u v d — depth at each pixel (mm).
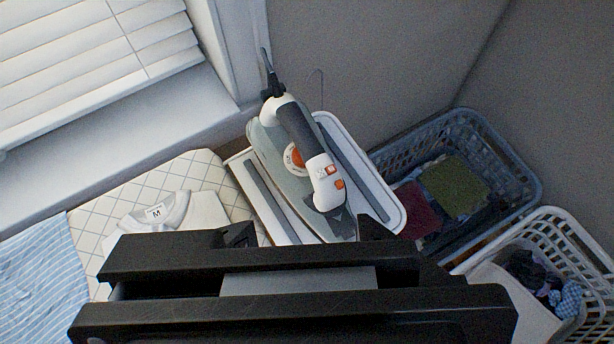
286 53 809
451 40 1176
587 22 1011
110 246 635
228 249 112
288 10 715
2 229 711
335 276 104
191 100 828
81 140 786
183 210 660
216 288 114
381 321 92
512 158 1419
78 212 663
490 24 1236
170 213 660
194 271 108
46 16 616
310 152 552
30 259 629
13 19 569
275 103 593
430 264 135
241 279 106
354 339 89
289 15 726
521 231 1435
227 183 690
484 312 90
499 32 1270
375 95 1195
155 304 98
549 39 1128
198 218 652
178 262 110
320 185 544
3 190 740
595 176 1216
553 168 1349
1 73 631
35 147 778
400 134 1600
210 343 92
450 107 1667
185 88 840
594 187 1239
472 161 1606
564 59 1118
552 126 1268
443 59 1254
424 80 1306
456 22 1102
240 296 98
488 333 94
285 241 652
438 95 1492
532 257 1423
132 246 117
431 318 91
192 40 778
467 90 1538
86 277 620
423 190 1513
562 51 1111
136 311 97
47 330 587
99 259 632
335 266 106
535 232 1445
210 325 93
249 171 695
